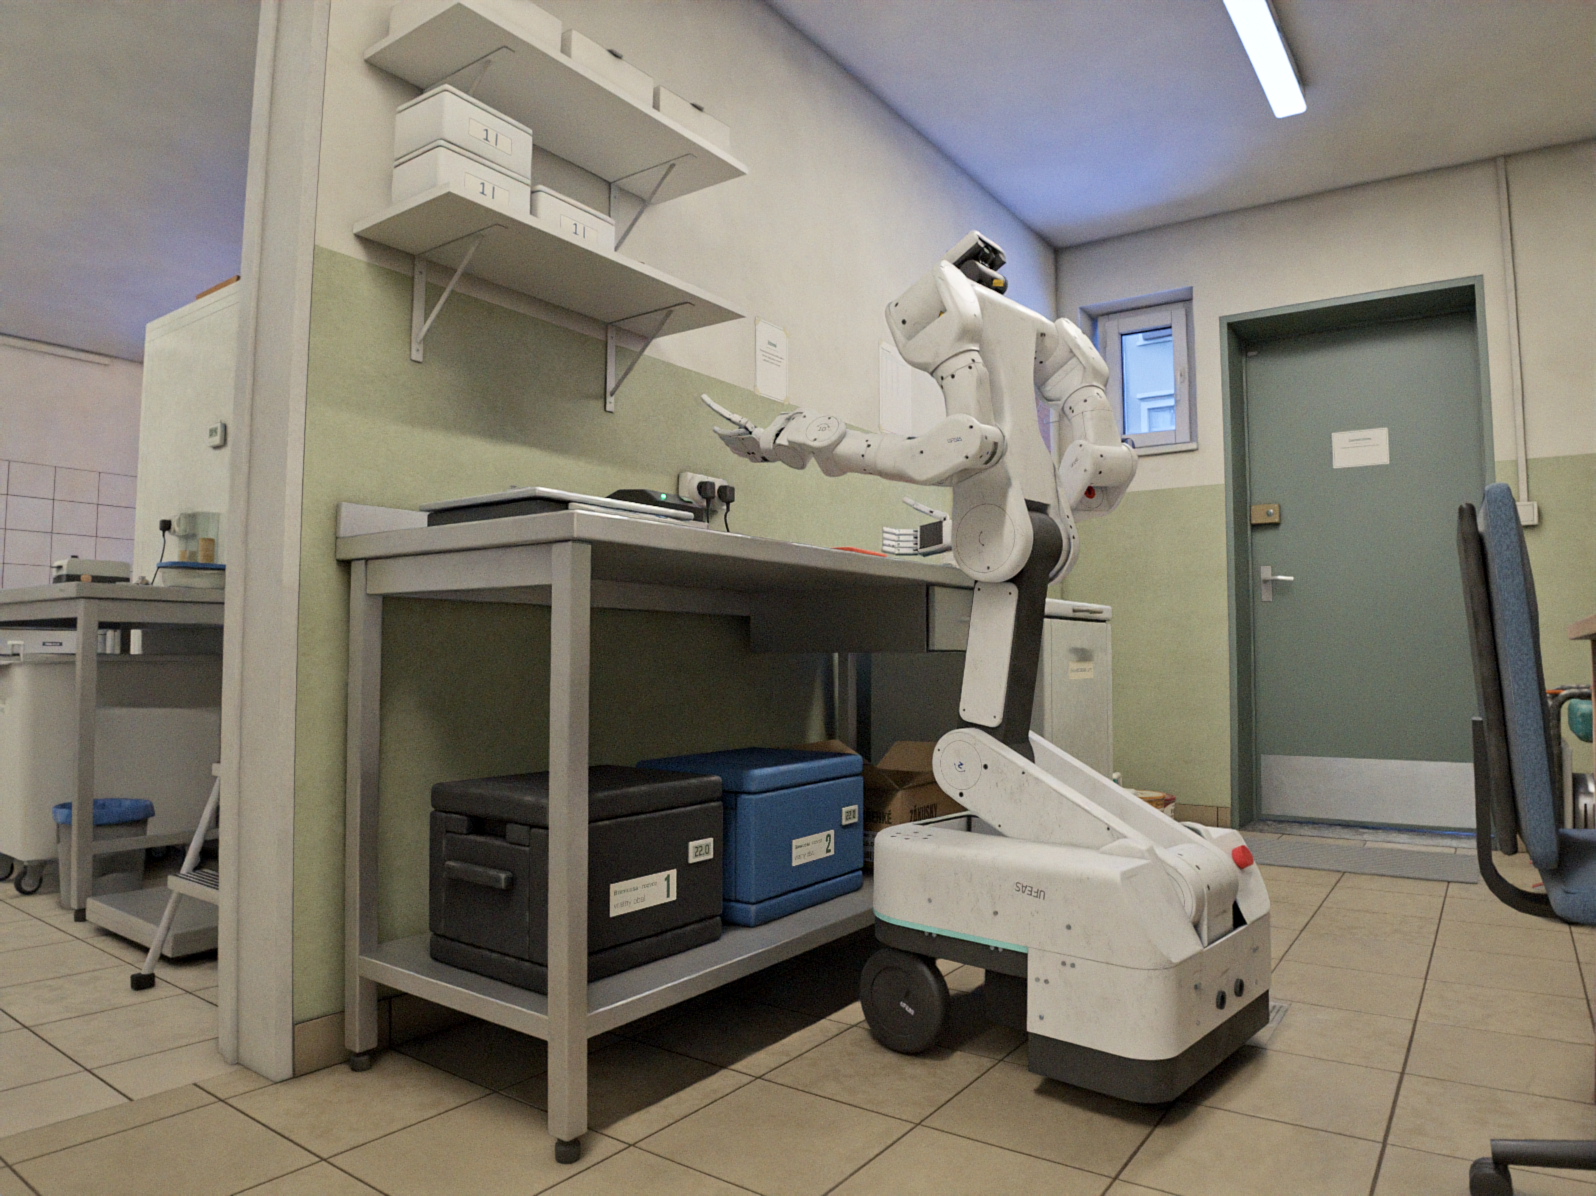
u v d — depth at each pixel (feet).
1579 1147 3.865
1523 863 10.833
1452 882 10.019
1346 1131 4.759
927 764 9.004
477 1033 6.125
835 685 9.882
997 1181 4.386
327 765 5.642
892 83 10.695
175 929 7.297
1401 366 13.324
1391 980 7.020
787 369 9.397
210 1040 5.866
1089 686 9.872
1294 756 13.867
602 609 7.413
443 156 5.535
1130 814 6.006
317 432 5.658
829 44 9.990
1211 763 13.538
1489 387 11.879
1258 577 14.269
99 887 8.756
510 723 6.701
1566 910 3.402
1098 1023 4.973
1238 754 13.386
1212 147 11.938
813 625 8.123
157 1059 5.548
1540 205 11.606
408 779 6.062
